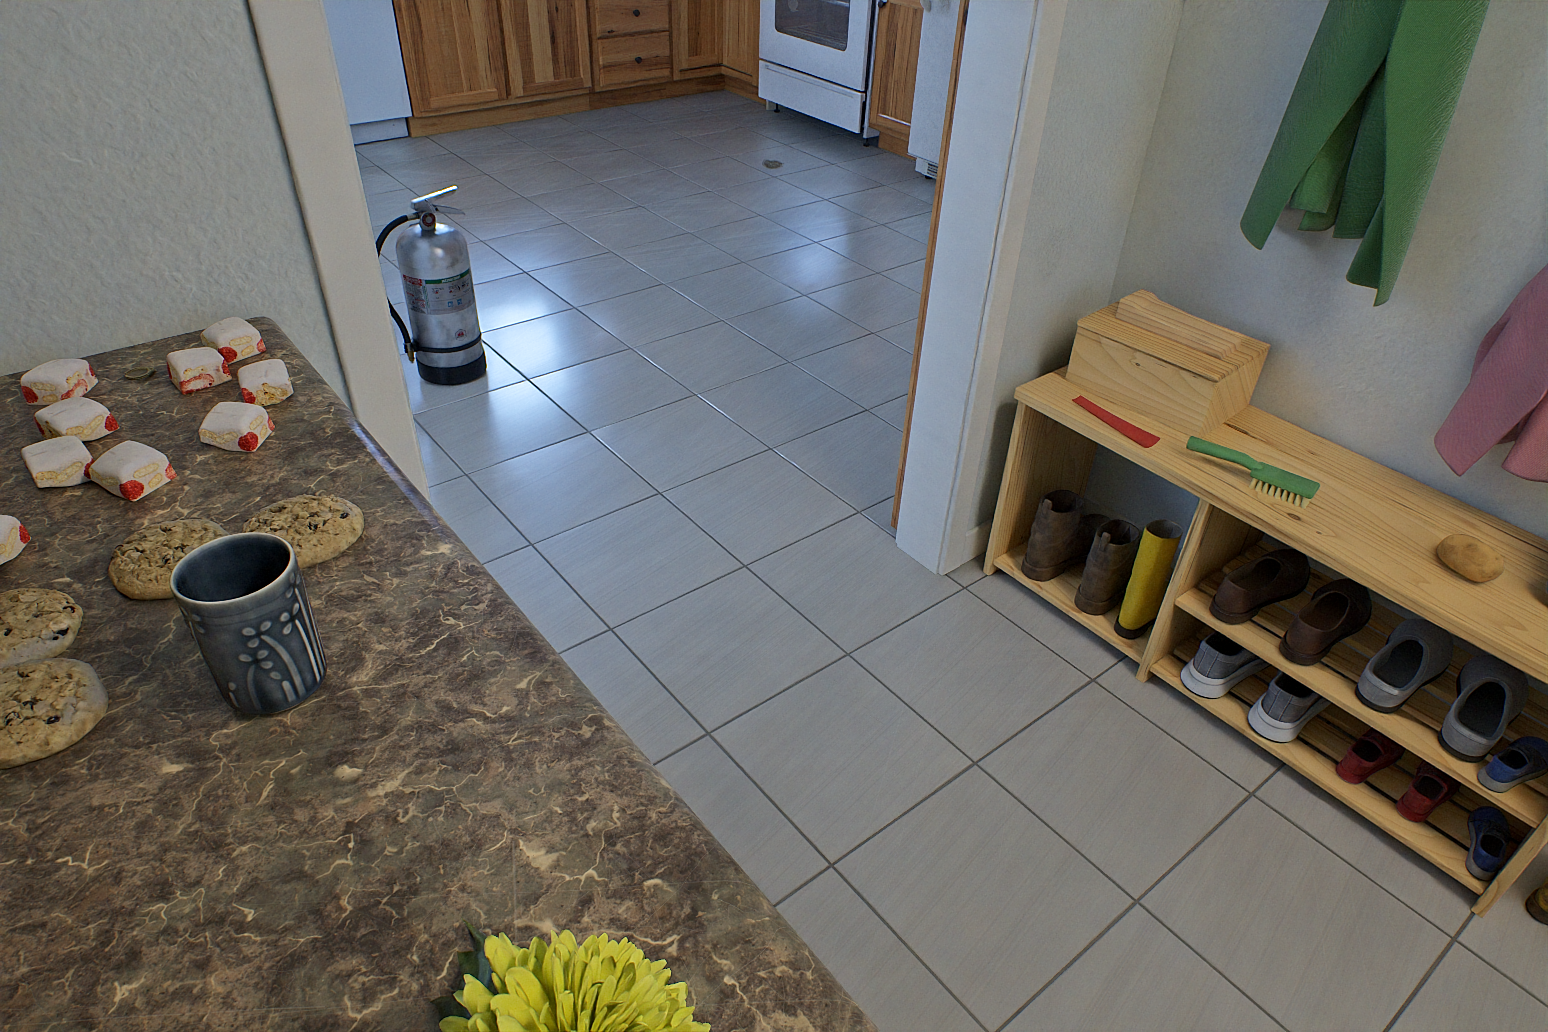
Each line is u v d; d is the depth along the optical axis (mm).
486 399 2650
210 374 866
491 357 2839
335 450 801
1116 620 1935
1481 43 1395
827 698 1834
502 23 4394
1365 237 1530
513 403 2639
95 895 483
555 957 376
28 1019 435
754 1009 451
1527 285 1416
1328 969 1446
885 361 2914
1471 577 1426
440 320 2578
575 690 603
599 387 2725
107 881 489
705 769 1692
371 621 644
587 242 3557
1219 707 1793
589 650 1910
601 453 2462
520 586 2051
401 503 747
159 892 485
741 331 3036
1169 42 1724
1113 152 1780
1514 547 1521
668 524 2241
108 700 578
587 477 2377
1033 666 1922
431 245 2475
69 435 778
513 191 3959
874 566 2149
